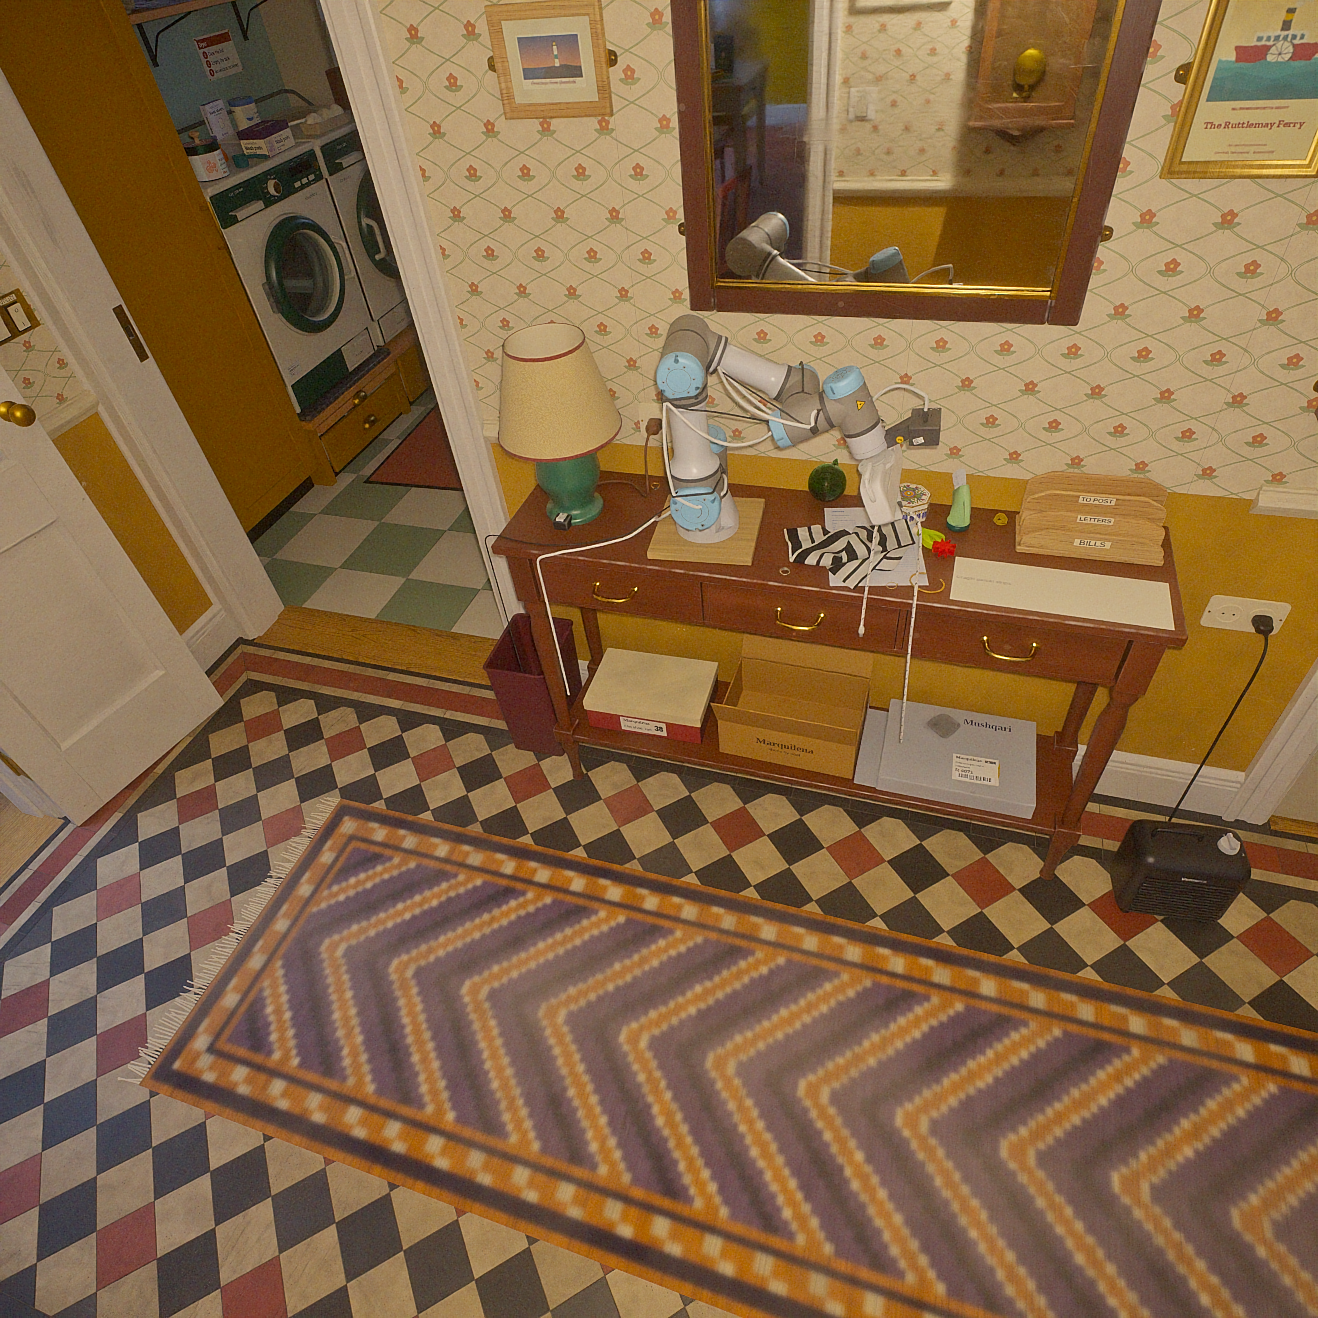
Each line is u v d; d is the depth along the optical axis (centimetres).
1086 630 143.4
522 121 147.2
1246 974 177.9
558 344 165.0
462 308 176.4
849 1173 157.5
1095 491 156.1
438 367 186.0
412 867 214.9
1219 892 175.8
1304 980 176.0
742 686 221.5
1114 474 157.6
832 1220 152.4
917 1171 156.8
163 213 266.2
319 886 213.2
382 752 245.0
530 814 224.3
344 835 224.0
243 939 204.4
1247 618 168.3
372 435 374.1
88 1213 164.3
